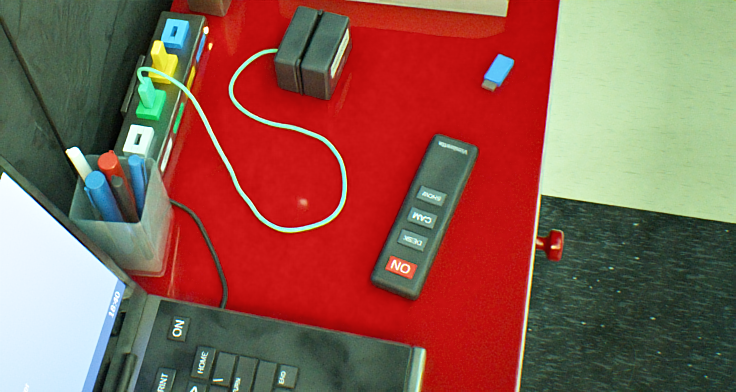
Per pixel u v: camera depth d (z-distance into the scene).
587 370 1.655
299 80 1.112
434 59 1.130
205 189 1.090
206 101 1.149
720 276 1.700
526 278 0.982
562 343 1.684
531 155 1.050
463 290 0.986
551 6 1.142
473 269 0.996
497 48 1.124
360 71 1.137
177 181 1.101
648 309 1.691
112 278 0.966
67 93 1.055
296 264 1.028
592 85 1.928
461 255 1.005
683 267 1.718
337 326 0.987
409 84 1.118
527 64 1.107
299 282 1.018
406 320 0.980
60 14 1.016
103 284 0.954
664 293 1.700
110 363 0.956
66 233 0.916
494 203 1.028
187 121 1.139
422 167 1.045
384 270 0.993
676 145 1.836
